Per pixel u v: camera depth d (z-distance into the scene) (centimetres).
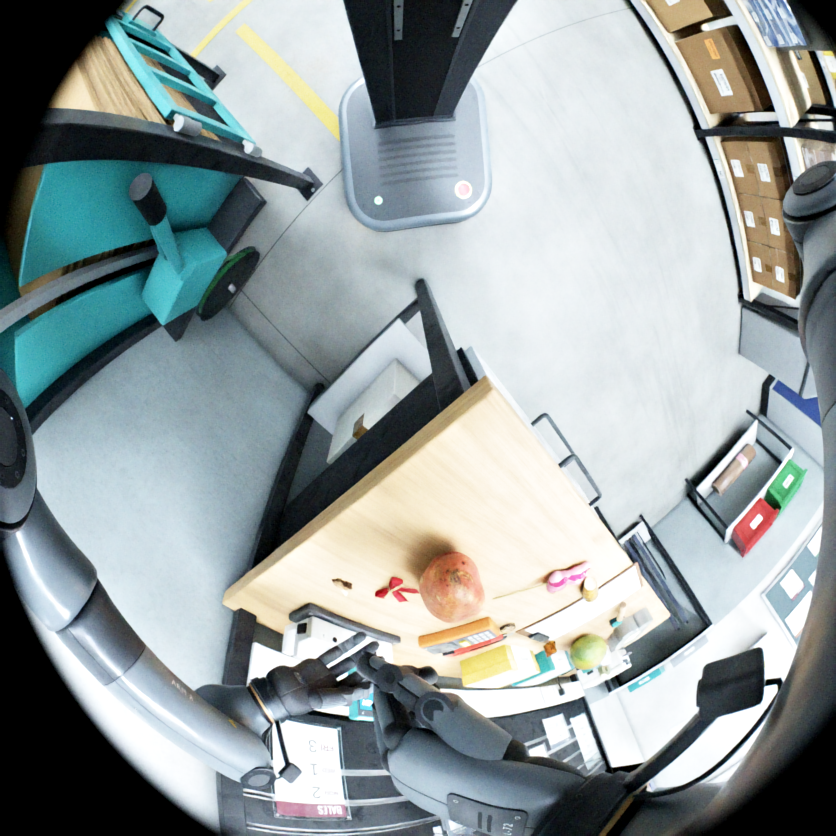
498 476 33.7
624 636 76.0
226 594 40.1
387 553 36.6
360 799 21.9
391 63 33.7
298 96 70.5
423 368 100.0
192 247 39.1
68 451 21.9
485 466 32.7
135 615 20.9
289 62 62.6
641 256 120.8
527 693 83.3
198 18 33.5
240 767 7.6
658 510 222.5
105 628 5.3
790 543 125.1
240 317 100.0
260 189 82.4
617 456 173.9
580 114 90.1
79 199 10.5
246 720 14.2
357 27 22.0
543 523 39.7
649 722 113.7
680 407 169.8
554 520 39.9
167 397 55.1
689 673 124.0
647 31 69.3
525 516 38.1
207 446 60.9
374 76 37.3
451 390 40.4
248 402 84.3
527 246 111.3
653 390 157.0
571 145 95.8
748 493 181.4
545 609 55.9
